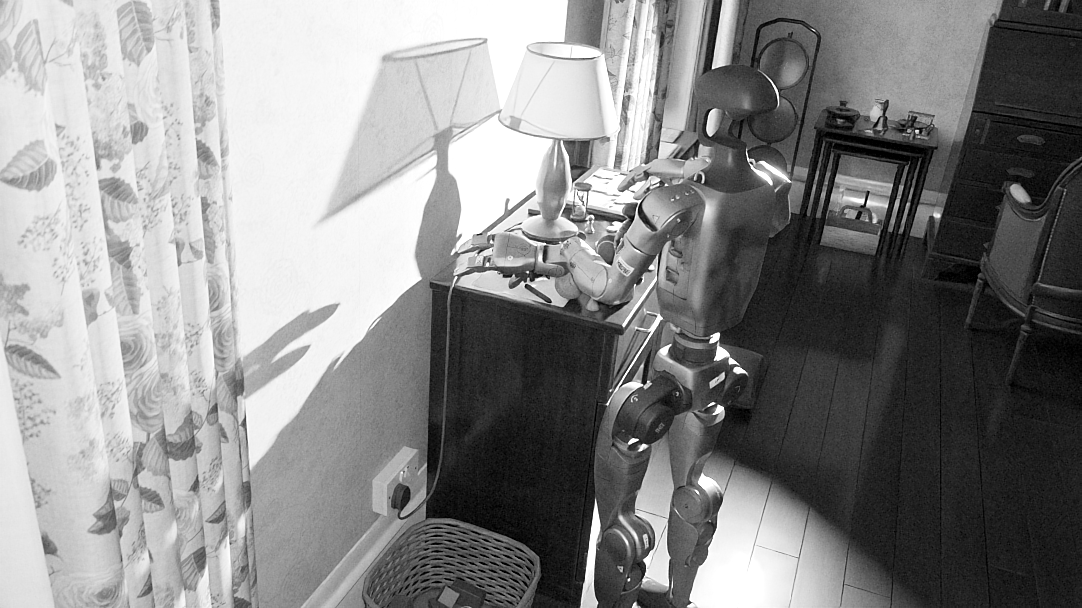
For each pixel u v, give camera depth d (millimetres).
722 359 1828
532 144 2522
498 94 2220
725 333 3601
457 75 1986
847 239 4451
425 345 2153
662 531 2529
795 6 4515
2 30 737
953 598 2383
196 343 1084
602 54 2103
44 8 780
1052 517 2719
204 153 1032
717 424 2007
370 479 2038
